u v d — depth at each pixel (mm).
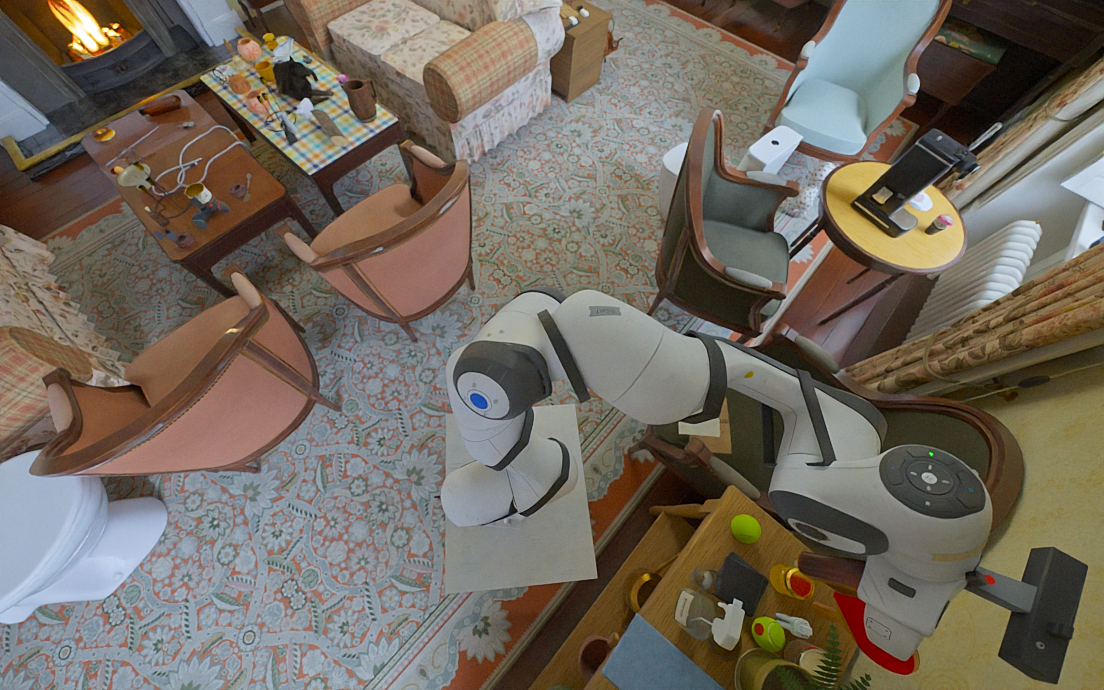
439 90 2035
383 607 1517
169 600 1507
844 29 2128
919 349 1327
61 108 2729
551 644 1480
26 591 1122
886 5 1998
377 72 2472
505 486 653
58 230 2275
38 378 1315
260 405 1255
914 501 326
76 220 2309
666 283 1732
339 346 1989
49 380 1212
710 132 1459
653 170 2549
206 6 2875
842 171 1744
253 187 1864
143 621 1474
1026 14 2139
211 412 1068
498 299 2120
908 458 348
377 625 1491
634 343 396
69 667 1402
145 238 2258
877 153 2658
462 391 435
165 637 1454
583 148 2625
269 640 1461
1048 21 2100
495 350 419
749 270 1698
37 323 1659
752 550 959
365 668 1432
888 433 1159
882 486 345
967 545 322
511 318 465
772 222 1802
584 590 1558
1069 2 2089
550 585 1560
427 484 1716
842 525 378
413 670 1433
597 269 2213
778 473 442
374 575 1563
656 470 1756
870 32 2098
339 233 1767
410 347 1993
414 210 1835
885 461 355
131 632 1457
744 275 1426
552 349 426
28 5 2506
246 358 1127
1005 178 1994
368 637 1474
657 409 402
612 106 2815
